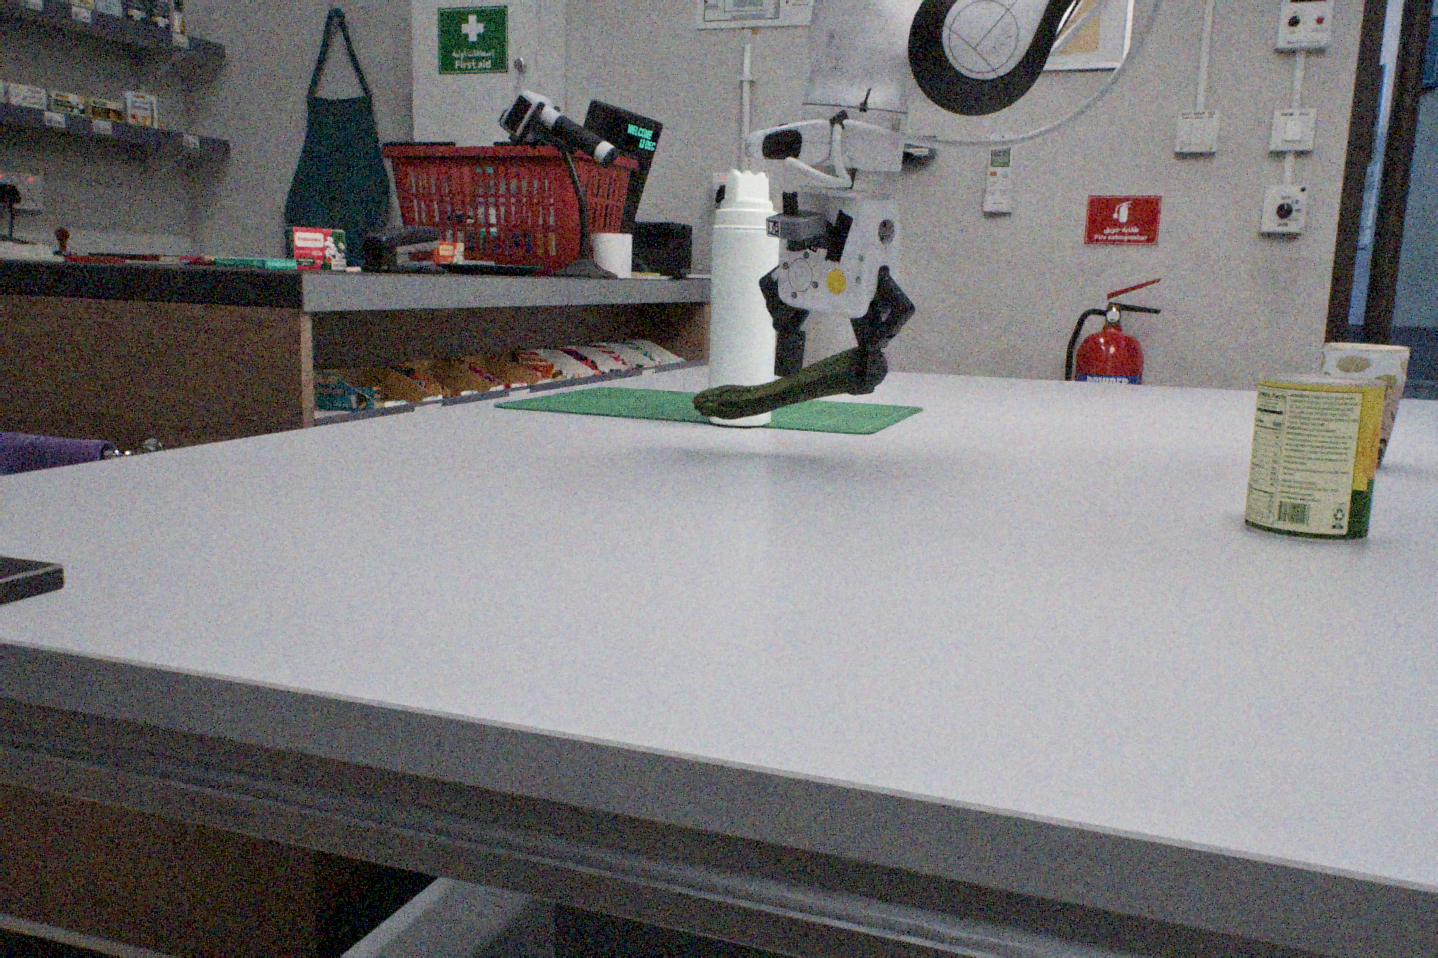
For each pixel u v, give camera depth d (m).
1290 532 0.780
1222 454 1.178
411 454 1.027
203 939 1.423
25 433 1.398
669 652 0.510
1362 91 2.628
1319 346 2.685
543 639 0.522
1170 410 1.591
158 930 1.444
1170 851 0.352
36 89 2.939
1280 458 0.780
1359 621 0.592
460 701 0.445
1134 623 0.576
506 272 1.741
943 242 2.914
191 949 1.431
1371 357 1.072
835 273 1.009
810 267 1.026
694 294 2.318
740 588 0.618
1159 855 0.353
